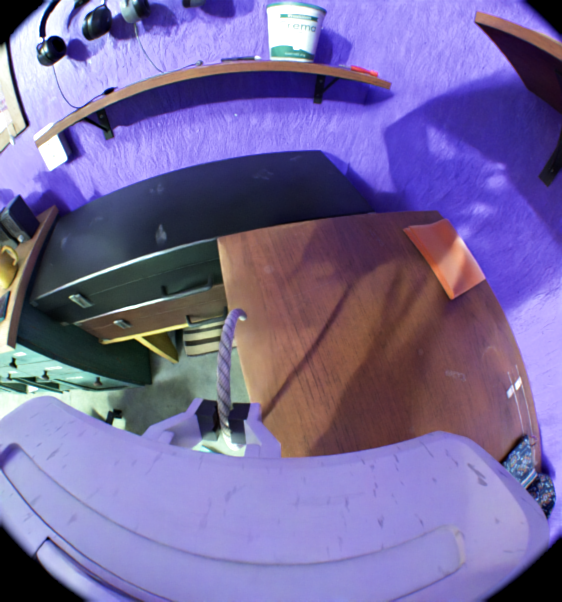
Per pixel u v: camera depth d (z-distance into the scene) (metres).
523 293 0.214
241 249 0.266
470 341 0.219
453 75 0.183
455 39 0.115
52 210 0.345
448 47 0.143
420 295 0.250
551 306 0.155
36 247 0.286
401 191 0.473
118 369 0.610
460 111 0.221
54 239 0.329
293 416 0.175
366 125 0.497
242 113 0.425
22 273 0.234
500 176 0.207
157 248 0.327
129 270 0.325
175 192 0.407
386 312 0.235
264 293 0.237
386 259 0.276
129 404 0.769
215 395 0.859
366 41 0.276
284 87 0.386
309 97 0.424
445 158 0.310
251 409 0.095
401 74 0.292
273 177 0.445
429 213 0.349
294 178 0.448
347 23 0.230
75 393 0.717
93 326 0.423
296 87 0.392
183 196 0.399
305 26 0.186
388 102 0.380
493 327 0.232
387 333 0.222
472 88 0.166
